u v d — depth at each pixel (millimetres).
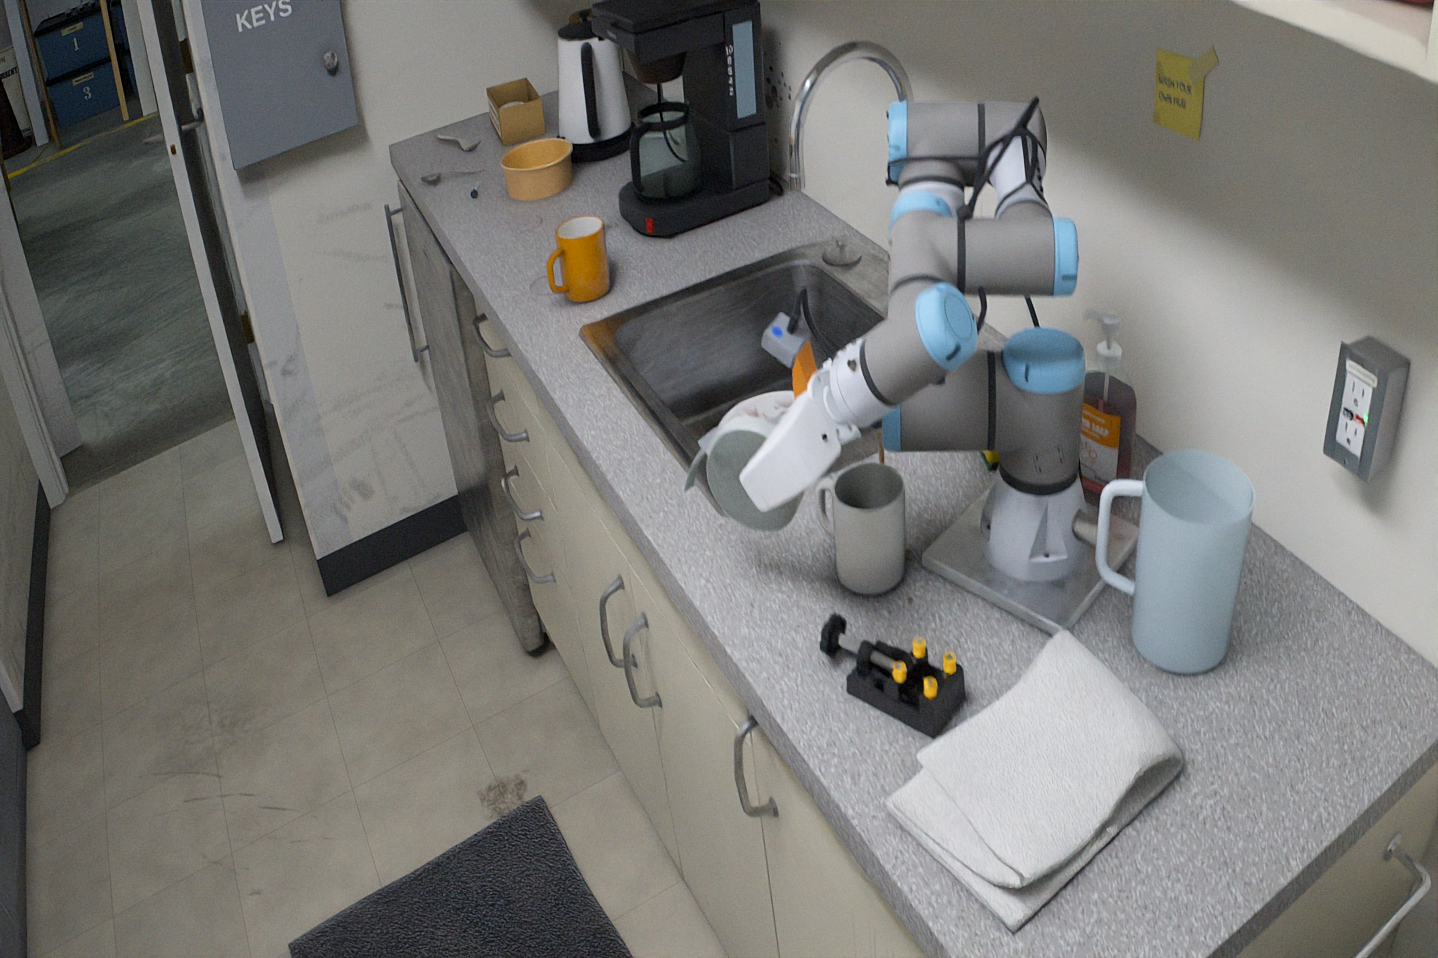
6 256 2795
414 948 1975
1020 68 1466
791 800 1288
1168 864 1002
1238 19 1148
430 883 2084
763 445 1089
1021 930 951
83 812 2132
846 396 1051
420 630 2614
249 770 2264
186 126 2295
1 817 1918
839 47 1466
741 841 1530
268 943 1953
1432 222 1032
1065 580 1256
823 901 1305
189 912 1981
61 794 2162
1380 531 1205
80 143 5736
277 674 2485
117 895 1987
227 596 2683
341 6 2146
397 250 2469
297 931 1981
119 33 6381
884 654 1165
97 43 5973
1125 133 1346
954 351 1000
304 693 2444
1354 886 1131
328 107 2145
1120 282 1438
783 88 2014
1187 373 1388
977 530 1317
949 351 991
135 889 2004
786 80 1996
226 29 1930
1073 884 986
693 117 1998
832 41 1829
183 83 2639
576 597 2000
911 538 1329
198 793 2204
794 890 1390
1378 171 1066
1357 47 685
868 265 1834
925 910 964
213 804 2186
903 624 1223
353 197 2345
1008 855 970
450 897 2064
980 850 988
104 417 3345
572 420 1503
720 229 1944
